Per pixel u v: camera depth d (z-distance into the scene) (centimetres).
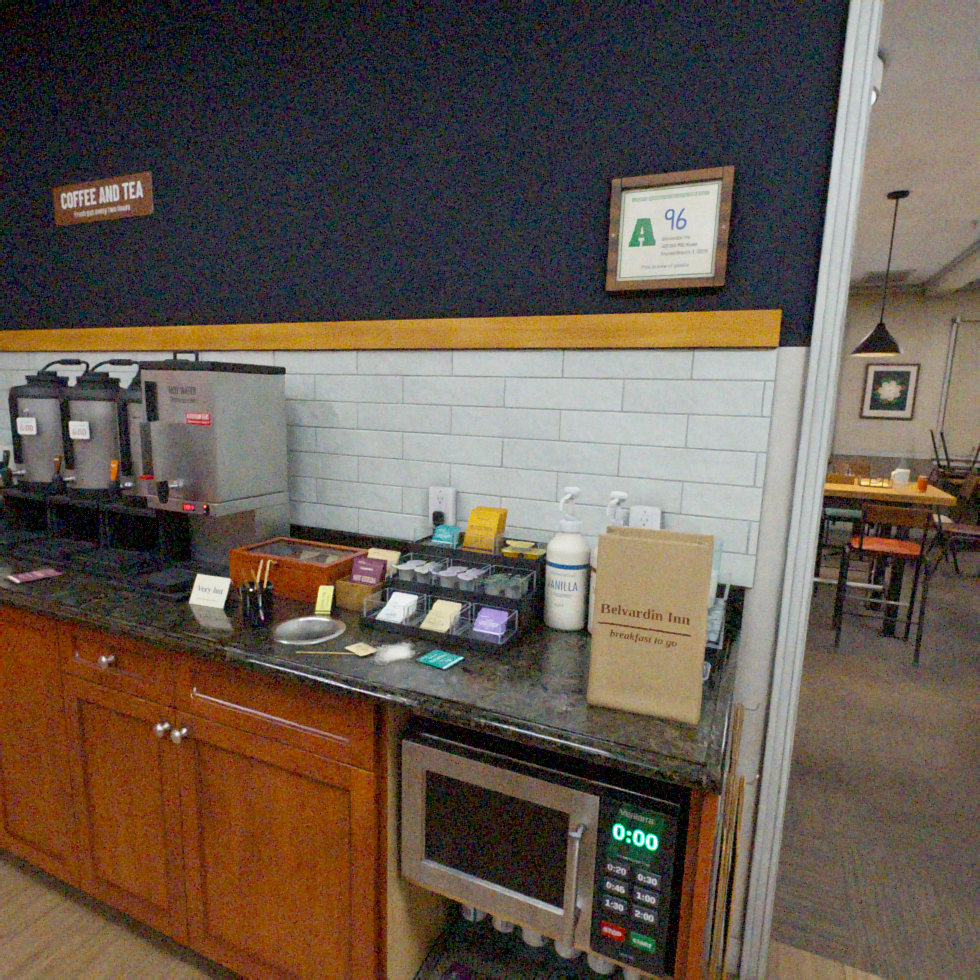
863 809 223.6
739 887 154.3
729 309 136.8
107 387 190.1
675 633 100.1
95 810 158.1
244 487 167.5
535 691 110.8
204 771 138.3
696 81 133.1
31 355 238.3
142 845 151.9
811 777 242.0
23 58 217.9
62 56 209.9
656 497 148.4
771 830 147.6
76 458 188.0
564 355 152.7
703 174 133.2
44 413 197.0
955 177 357.1
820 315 128.0
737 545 142.4
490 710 103.8
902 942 168.3
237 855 137.7
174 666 136.3
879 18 118.9
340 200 173.4
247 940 140.5
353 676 114.9
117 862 157.3
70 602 149.3
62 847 167.0
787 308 132.2
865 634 396.7
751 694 146.5
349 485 185.1
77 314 225.3
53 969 153.4
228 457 161.5
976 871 195.1
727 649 133.5
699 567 97.3
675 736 97.2
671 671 101.0
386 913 123.5
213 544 180.2
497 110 151.7
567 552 136.8
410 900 132.2
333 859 125.7
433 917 143.8
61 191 219.0
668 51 134.5
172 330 204.2
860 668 344.6
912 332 675.6
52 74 213.1
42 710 161.5
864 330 693.4
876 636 393.8
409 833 120.8
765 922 151.0
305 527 193.0
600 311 148.3
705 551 96.7
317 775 123.2
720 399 139.5
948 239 486.8
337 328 177.5
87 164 212.3
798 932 170.5
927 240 491.4
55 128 216.3
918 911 178.9
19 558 185.6
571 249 149.1
